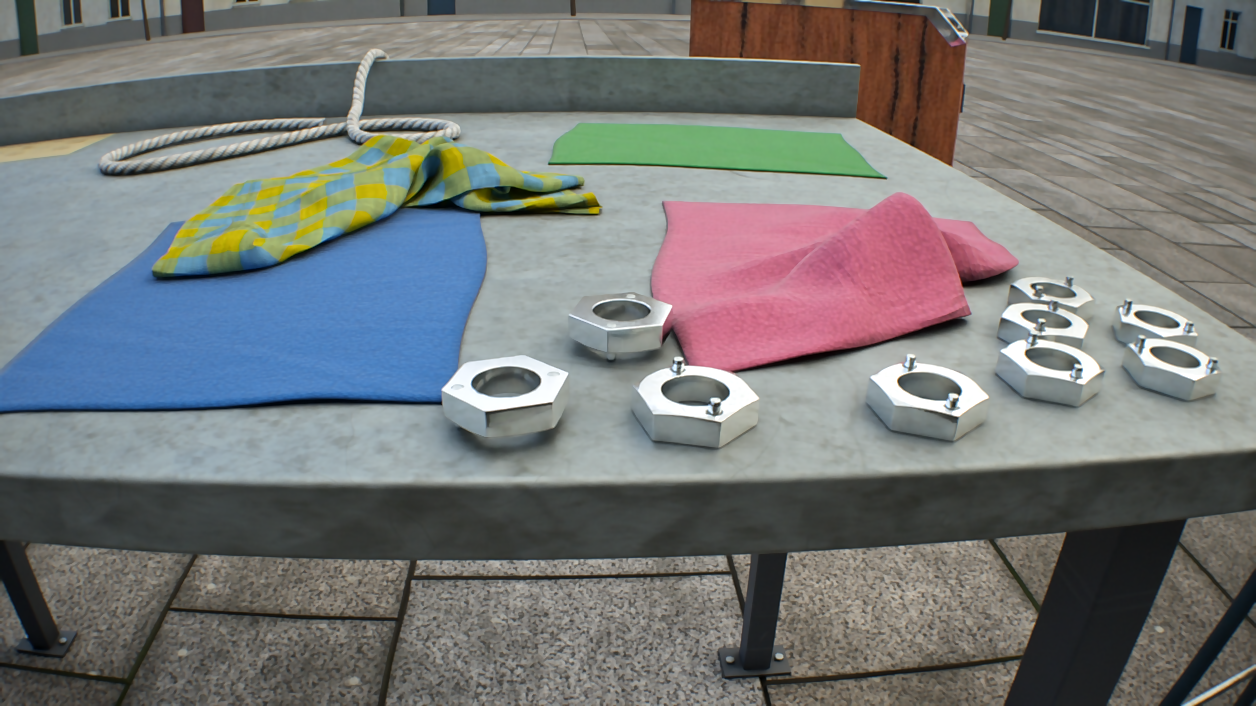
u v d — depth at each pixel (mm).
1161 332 325
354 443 253
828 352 323
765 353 315
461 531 243
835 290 345
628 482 240
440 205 518
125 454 239
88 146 783
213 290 373
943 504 252
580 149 684
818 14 1594
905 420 264
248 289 374
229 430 257
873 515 251
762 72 895
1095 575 361
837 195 565
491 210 493
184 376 288
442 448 252
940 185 611
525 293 376
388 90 873
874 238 357
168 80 843
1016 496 253
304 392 277
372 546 243
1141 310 350
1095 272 431
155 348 311
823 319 329
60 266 411
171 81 844
